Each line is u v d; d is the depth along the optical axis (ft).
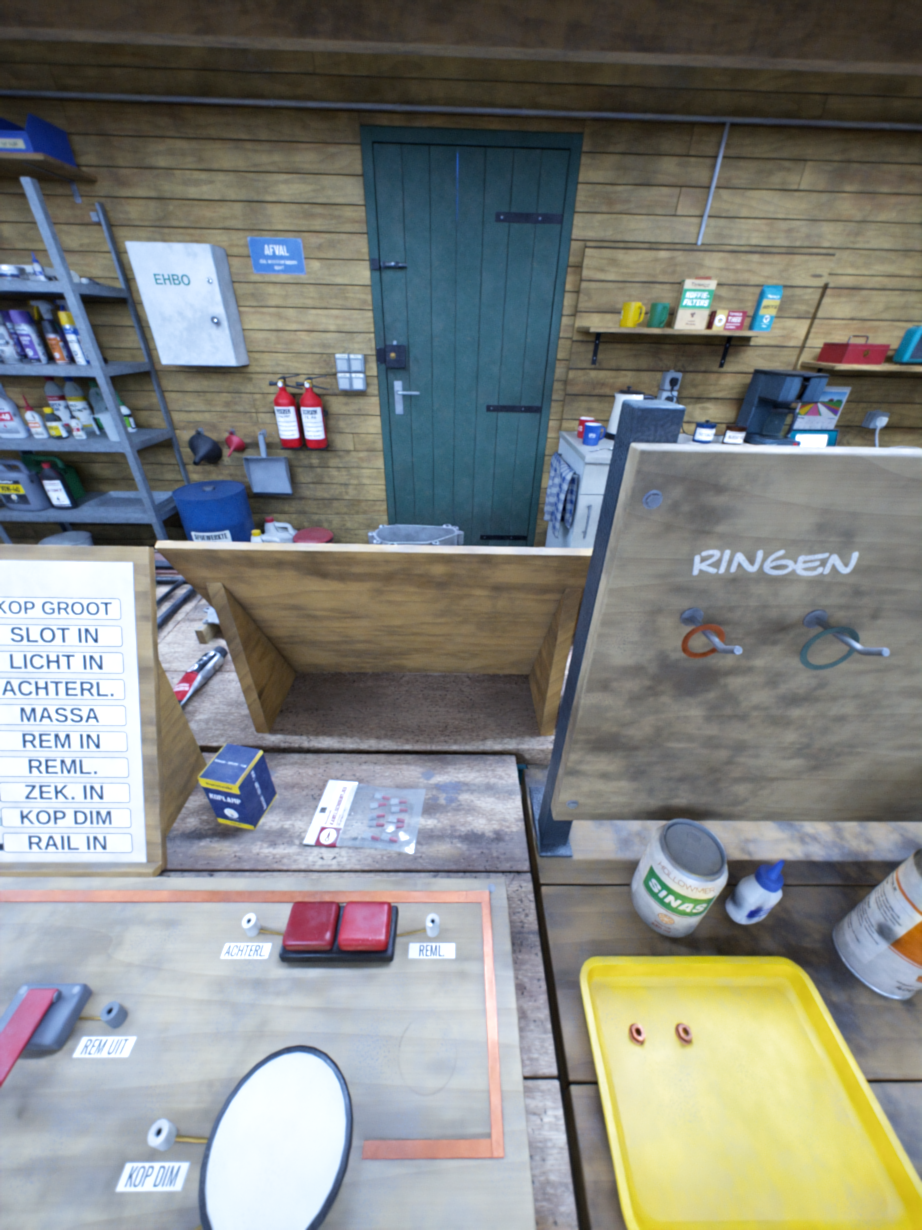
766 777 1.366
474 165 6.098
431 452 8.182
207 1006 1.140
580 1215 1.035
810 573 0.975
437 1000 1.161
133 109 5.782
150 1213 0.874
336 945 1.221
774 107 5.822
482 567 1.476
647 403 0.870
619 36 4.758
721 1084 1.148
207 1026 1.108
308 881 1.402
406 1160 0.937
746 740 1.272
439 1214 0.881
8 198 6.240
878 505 0.891
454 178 6.168
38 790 1.416
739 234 6.523
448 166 6.101
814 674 1.137
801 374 6.407
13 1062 0.993
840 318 6.962
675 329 6.303
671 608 1.022
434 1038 1.099
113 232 6.450
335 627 1.868
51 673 1.385
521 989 1.231
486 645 2.023
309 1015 1.130
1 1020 1.070
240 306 6.991
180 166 6.078
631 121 5.905
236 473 8.358
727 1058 1.189
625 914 1.485
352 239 6.517
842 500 0.885
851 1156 1.051
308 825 1.621
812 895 1.549
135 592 1.372
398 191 6.235
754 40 4.782
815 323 6.995
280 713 2.084
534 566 1.470
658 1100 1.121
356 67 5.600
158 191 6.213
